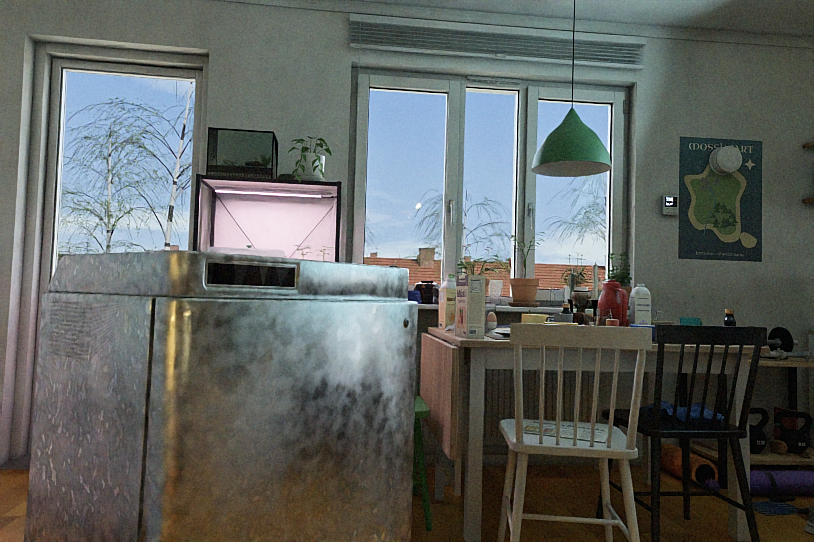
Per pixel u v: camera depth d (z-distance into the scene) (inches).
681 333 80.45
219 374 45.38
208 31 122.41
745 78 136.17
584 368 88.37
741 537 89.57
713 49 135.58
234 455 46.08
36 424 57.82
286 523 49.22
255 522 47.22
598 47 132.36
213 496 44.95
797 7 124.48
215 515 45.03
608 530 83.75
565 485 113.03
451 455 83.05
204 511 44.50
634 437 70.49
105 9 120.22
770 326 134.07
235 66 122.72
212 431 44.96
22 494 101.08
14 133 117.11
